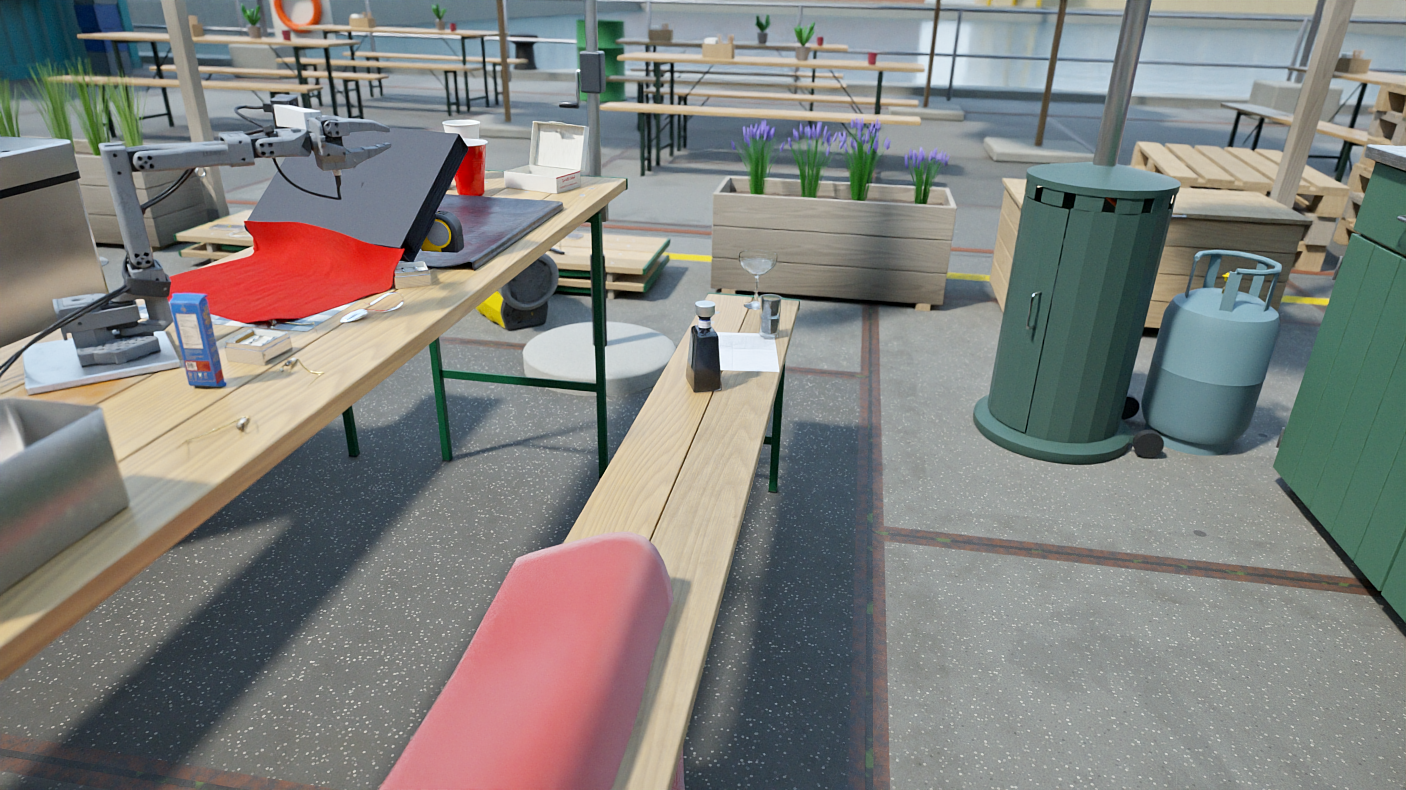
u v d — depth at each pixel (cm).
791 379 305.9
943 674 174.3
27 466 70.3
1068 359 245.5
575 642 97.4
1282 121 642.9
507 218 185.1
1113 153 236.4
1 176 176.8
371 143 155.7
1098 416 252.6
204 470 87.5
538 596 109.3
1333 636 187.7
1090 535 221.0
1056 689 171.3
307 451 250.7
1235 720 165.0
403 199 147.4
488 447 255.5
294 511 222.2
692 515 137.8
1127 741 159.7
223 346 117.1
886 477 245.2
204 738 155.2
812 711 164.5
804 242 372.4
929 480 244.2
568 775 82.8
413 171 149.9
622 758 93.9
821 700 167.1
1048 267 240.3
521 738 84.4
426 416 272.9
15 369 108.7
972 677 173.8
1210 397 251.5
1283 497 240.4
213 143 111.4
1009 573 205.5
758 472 246.0
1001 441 262.2
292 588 194.1
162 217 425.7
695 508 139.7
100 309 108.5
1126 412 280.6
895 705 166.4
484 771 81.5
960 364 322.1
